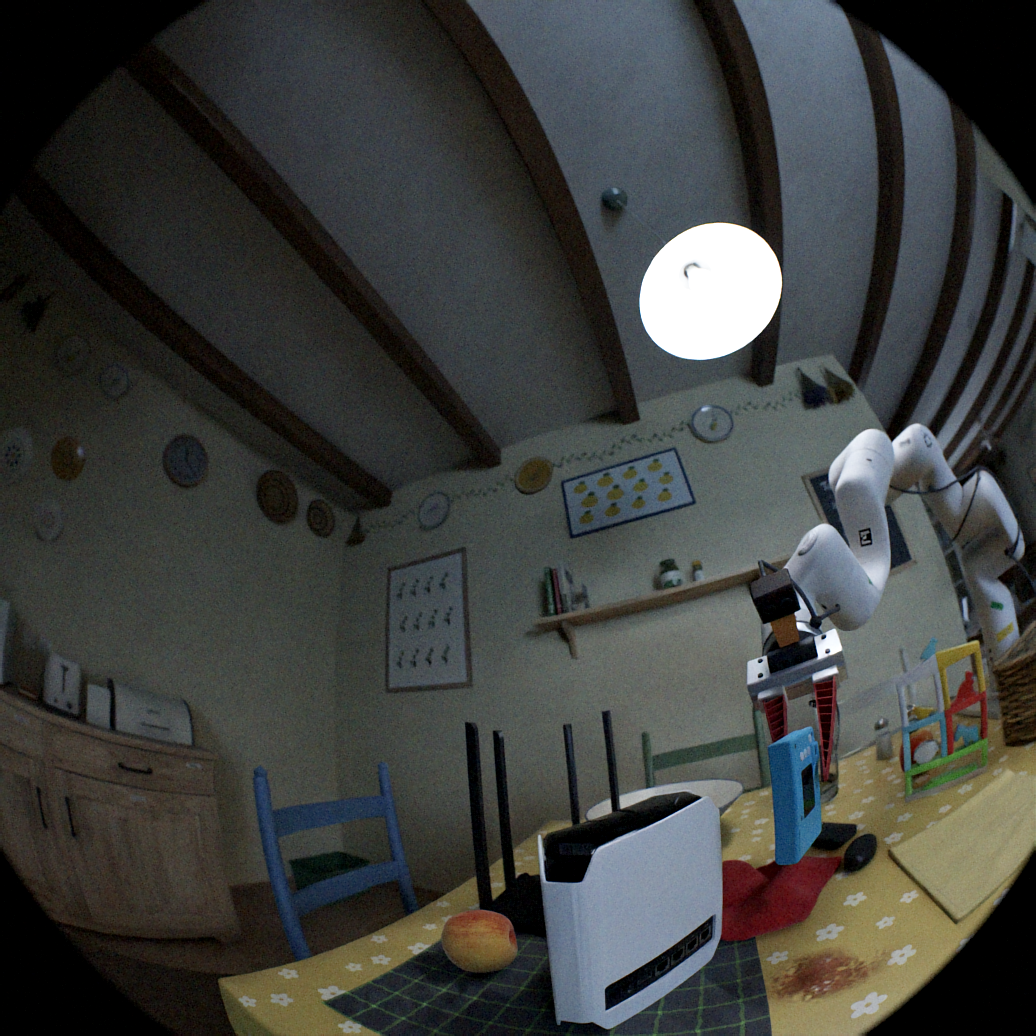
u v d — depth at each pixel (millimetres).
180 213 682
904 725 264
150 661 1047
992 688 235
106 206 411
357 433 2008
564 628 1568
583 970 118
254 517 1848
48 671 438
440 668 1838
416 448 2188
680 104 636
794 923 135
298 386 1639
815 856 237
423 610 2021
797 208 906
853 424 1426
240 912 727
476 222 1096
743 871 261
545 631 1710
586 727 1466
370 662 2040
